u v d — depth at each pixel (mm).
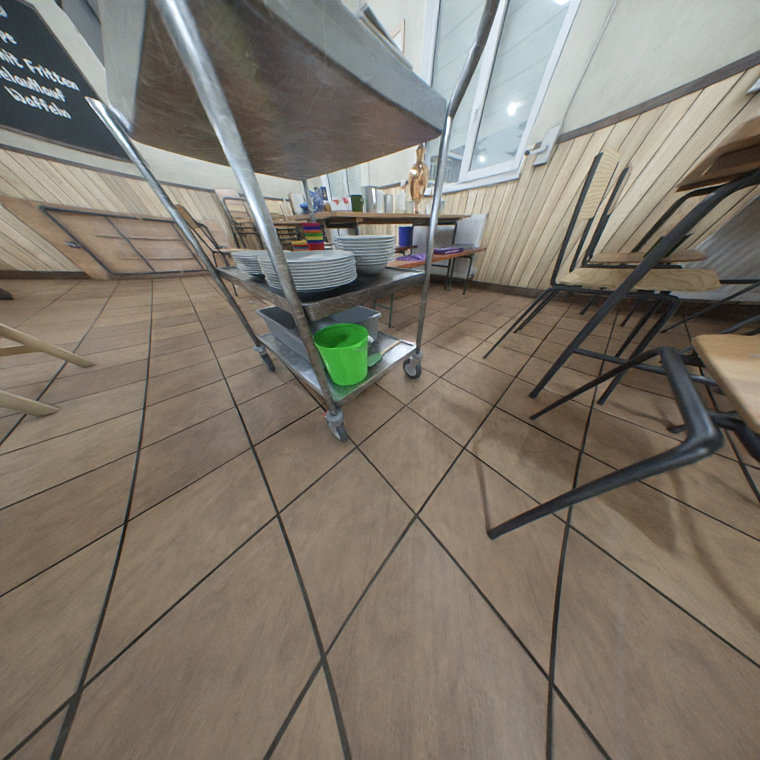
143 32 267
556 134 1518
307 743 335
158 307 2002
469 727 338
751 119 351
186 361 1191
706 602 444
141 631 421
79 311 1862
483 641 387
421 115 387
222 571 467
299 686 362
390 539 494
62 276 2770
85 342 1393
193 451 708
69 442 767
